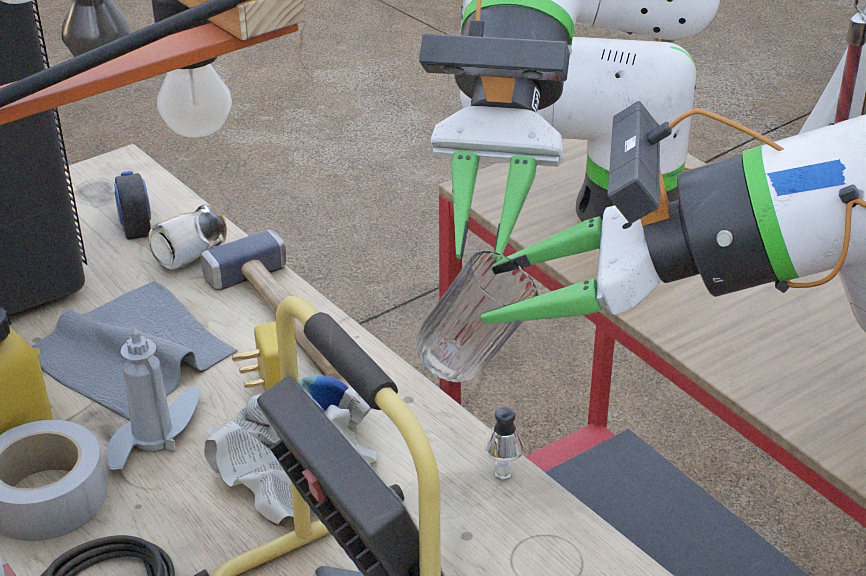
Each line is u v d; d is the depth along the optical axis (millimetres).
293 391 1044
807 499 2447
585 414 2649
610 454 2185
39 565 1181
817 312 1635
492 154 1147
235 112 3738
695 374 1540
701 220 952
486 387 2721
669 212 988
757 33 4163
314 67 3977
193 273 1562
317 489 999
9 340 1262
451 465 1285
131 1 4402
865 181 909
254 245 1539
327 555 1189
